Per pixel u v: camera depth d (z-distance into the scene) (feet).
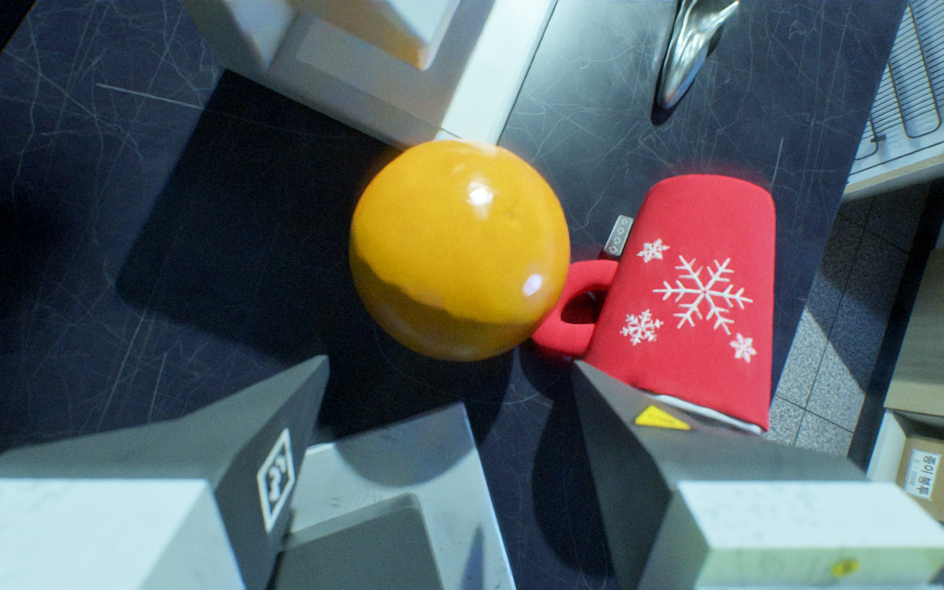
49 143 0.563
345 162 0.629
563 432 0.663
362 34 0.407
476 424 0.640
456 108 0.614
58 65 0.570
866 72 0.811
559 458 0.660
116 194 0.573
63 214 0.561
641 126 0.719
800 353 4.199
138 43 0.589
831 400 4.230
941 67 2.709
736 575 0.208
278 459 0.300
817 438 4.175
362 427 0.611
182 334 0.577
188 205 0.588
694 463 0.252
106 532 0.189
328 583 0.518
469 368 0.643
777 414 4.112
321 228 0.617
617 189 0.704
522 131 0.681
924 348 3.809
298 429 0.341
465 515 0.600
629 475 0.289
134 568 0.176
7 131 0.555
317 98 0.584
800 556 0.203
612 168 0.705
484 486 0.607
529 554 0.642
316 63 0.583
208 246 0.589
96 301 0.561
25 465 0.228
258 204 0.604
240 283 0.594
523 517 0.644
